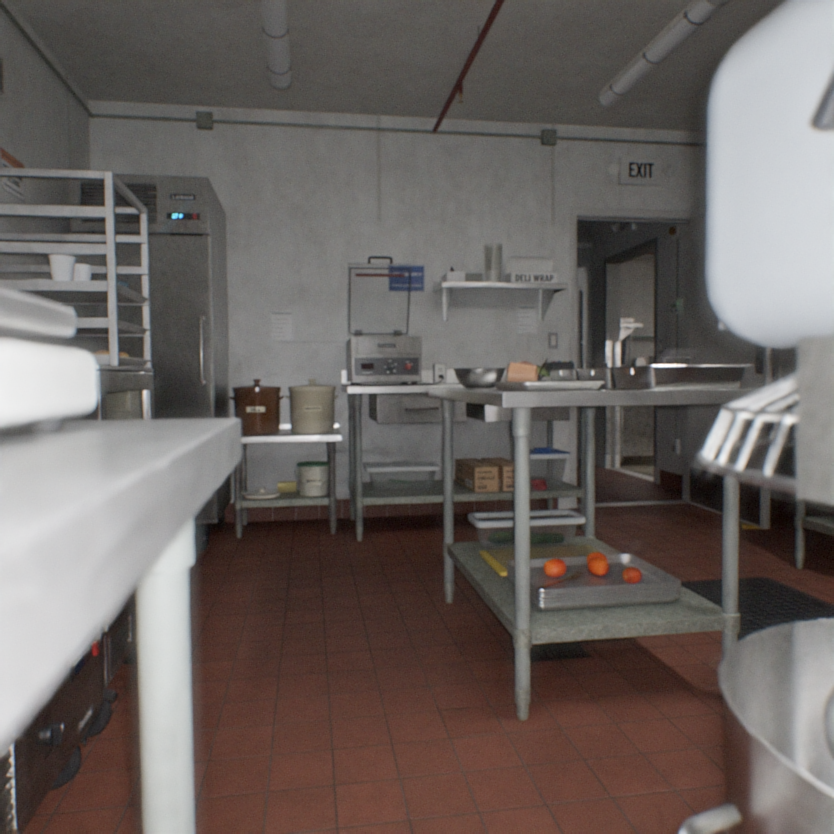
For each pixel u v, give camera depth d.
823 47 0.408
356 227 4.504
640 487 5.723
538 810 1.457
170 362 3.577
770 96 0.455
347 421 4.550
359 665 2.206
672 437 5.666
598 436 7.117
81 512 0.188
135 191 3.526
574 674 2.124
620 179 4.732
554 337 4.740
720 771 1.595
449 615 2.665
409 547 3.751
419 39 3.498
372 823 1.420
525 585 1.818
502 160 4.639
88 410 0.512
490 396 1.865
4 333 0.426
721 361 4.506
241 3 3.149
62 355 0.451
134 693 2.023
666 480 5.760
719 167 0.513
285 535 4.071
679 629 1.903
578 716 1.860
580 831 1.388
